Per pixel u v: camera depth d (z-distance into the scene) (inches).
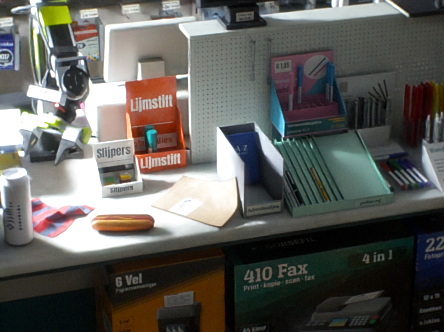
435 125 117.30
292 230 110.50
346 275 115.79
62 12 112.69
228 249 114.28
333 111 119.75
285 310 115.29
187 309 113.48
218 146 115.66
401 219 119.76
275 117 119.13
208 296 113.64
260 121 121.03
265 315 114.83
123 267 110.29
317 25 118.41
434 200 113.88
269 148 112.43
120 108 122.83
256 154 115.68
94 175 116.62
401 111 125.51
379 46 121.54
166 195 114.18
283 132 117.26
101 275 113.59
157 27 122.74
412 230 117.48
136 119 119.89
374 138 123.36
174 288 112.07
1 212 111.67
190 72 116.45
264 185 115.51
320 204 110.63
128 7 171.62
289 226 110.14
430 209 114.26
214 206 111.91
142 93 118.92
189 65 116.27
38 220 109.76
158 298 111.96
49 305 119.35
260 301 113.98
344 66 121.29
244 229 108.92
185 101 124.67
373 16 119.85
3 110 125.68
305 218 110.51
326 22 118.56
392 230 117.44
